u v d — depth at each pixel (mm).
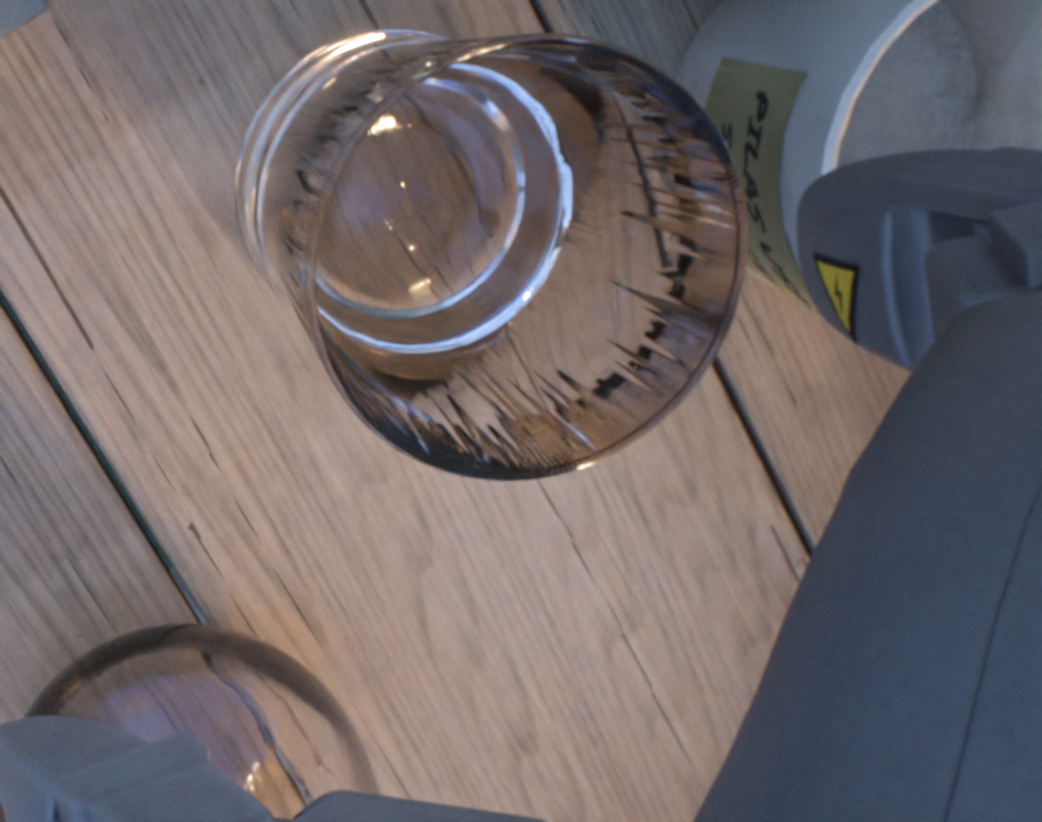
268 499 520
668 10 500
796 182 432
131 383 506
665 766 557
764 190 450
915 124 514
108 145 490
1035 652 122
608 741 552
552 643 542
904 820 119
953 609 128
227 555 522
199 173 495
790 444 536
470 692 542
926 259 203
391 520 526
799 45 445
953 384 150
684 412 529
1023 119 498
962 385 149
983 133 513
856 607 133
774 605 548
